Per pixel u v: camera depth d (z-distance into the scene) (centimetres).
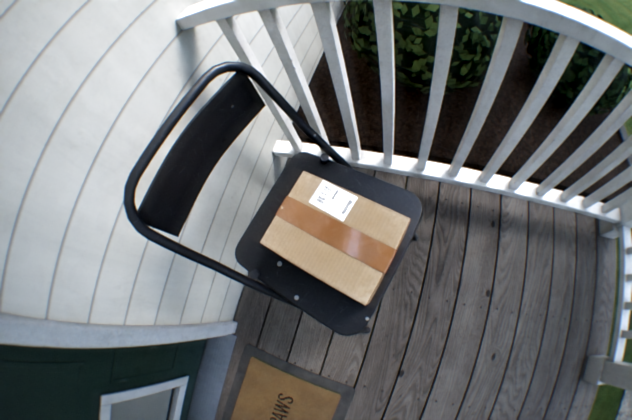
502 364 69.6
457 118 101.2
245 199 98.3
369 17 76.5
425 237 95.9
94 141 38.9
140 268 55.7
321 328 93.1
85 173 38.3
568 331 64.3
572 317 65.5
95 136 38.8
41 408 25.8
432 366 77.5
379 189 59.7
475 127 59.0
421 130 103.3
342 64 56.7
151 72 47.6
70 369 38.5
